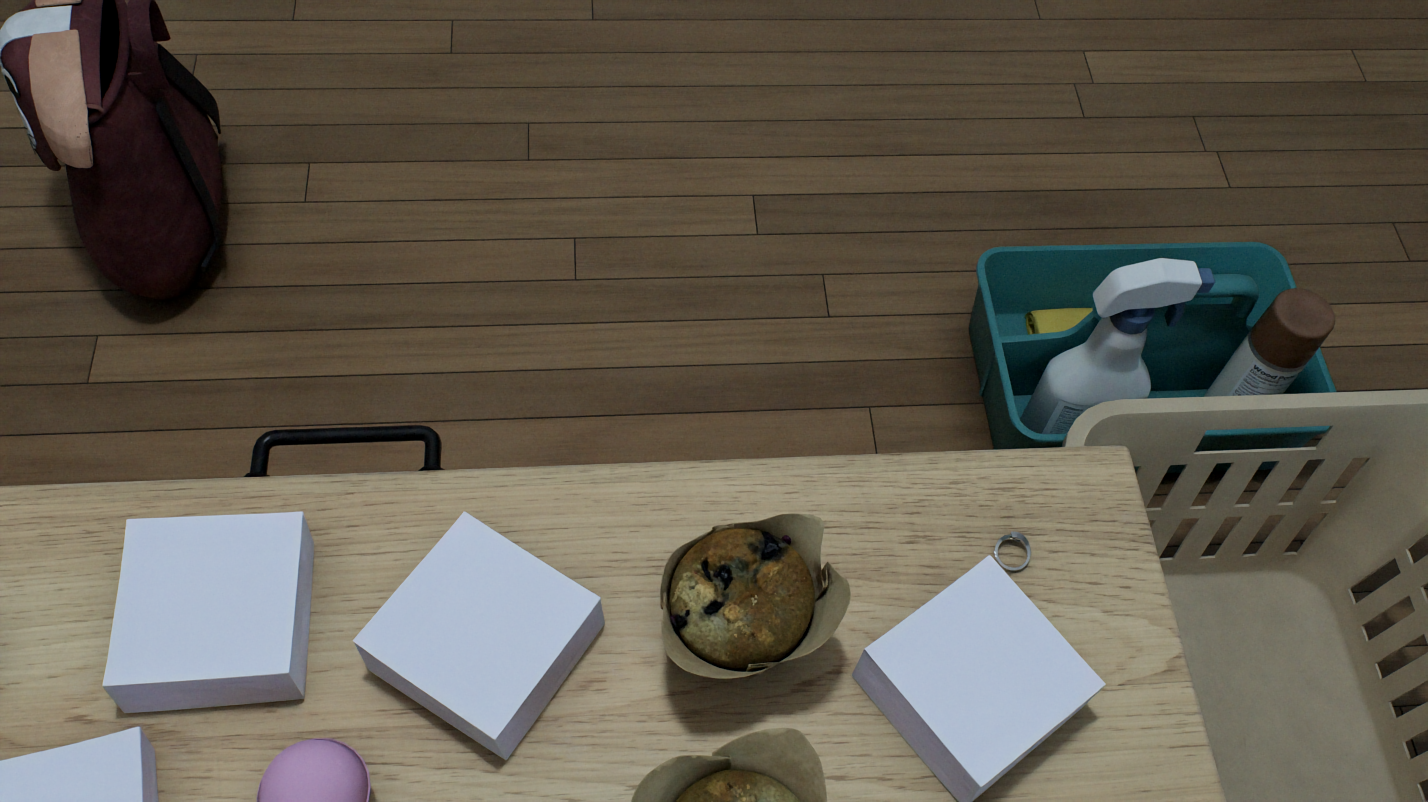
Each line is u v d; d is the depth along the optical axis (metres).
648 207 1.479
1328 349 1.442
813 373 1.376
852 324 1.413
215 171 1.352
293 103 1.523
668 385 1.355
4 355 1.317
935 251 1.475
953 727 0.673
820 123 1.567
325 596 0.723
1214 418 1.070
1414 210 1.562
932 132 1.573
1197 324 1.286
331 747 0.641
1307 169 1.585
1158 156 1.578
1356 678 1.230
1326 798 1.169
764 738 0.642
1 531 0.730
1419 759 1.148
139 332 1.343
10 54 1.164
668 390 1.352
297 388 1.321
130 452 1.270
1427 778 1.138
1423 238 1.539
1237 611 1.260
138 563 0.688
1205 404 1.064
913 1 1.694
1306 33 1.716
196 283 1.357
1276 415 1.074
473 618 0.686
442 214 1.452
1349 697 1.222
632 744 0.692
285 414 1.304
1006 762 0.665
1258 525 1.213
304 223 1.432
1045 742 0.709
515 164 1.498
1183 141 1.595
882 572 0.756
